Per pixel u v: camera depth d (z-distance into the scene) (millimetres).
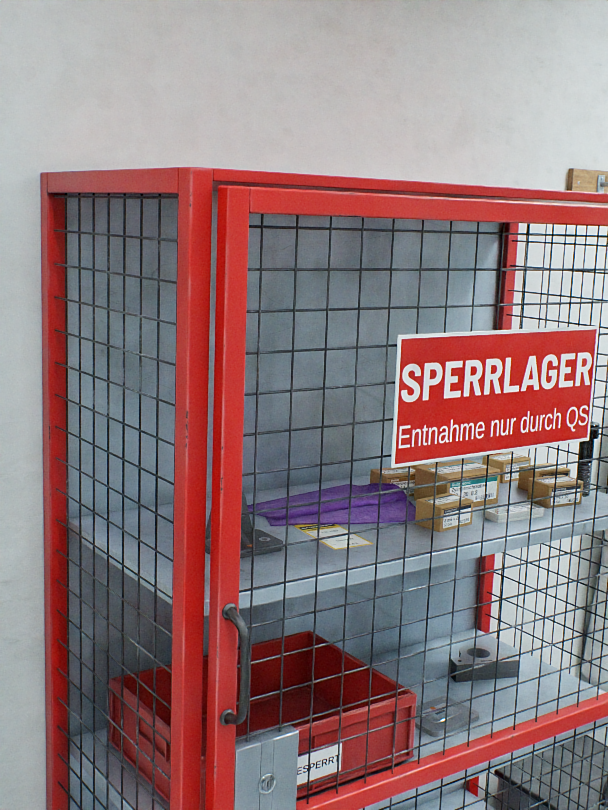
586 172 2208
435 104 1959
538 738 1651
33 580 1652
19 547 1629
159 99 1637
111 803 1788
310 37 1777
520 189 1466
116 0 1570
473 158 2037
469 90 2002
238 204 1174
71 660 1697
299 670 1885
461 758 1553
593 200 1557
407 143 1937
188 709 1288
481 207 1388
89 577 1691
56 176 1490
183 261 1195
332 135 1837
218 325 1203
